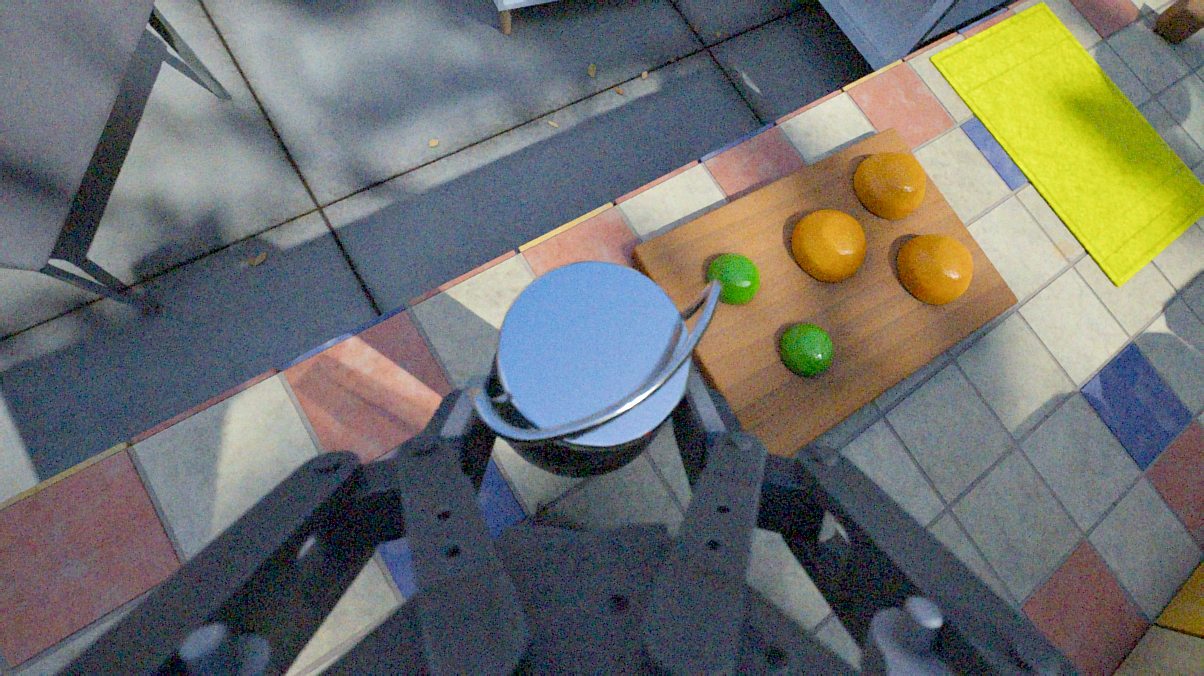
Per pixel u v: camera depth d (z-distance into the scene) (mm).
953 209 520
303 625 86
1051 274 520
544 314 132
